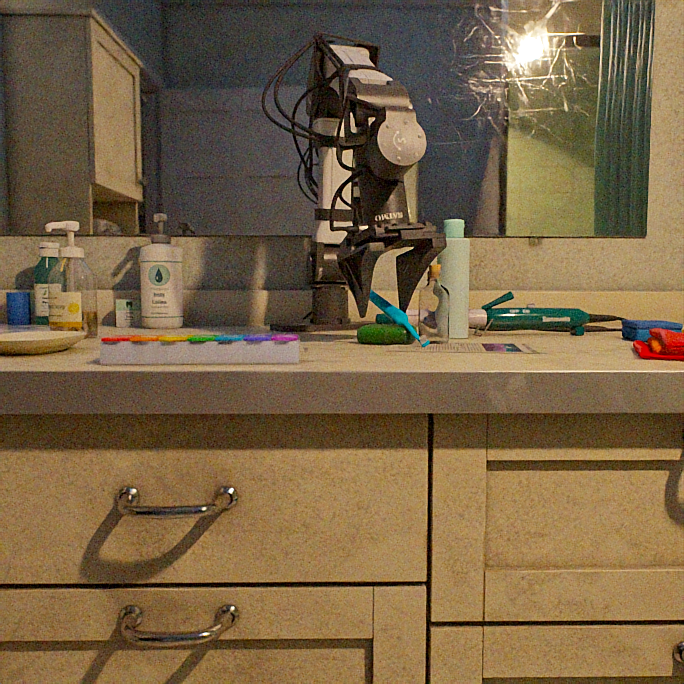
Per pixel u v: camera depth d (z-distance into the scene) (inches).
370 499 23.40
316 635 23.78
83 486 23.17
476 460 23.35
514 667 24.02
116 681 24.11
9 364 23.69
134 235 47.34
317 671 24.22
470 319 37.51
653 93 47.19
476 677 24.01
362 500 23.40
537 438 23.34
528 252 47.96
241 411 22.10
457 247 35.24
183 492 23.25
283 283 47.82
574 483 23.81
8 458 23.04
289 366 23.28
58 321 35.05
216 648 24.07
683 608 23.95
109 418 22.99
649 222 47.94
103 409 22.01
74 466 23.11
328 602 23.69
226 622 22.89
